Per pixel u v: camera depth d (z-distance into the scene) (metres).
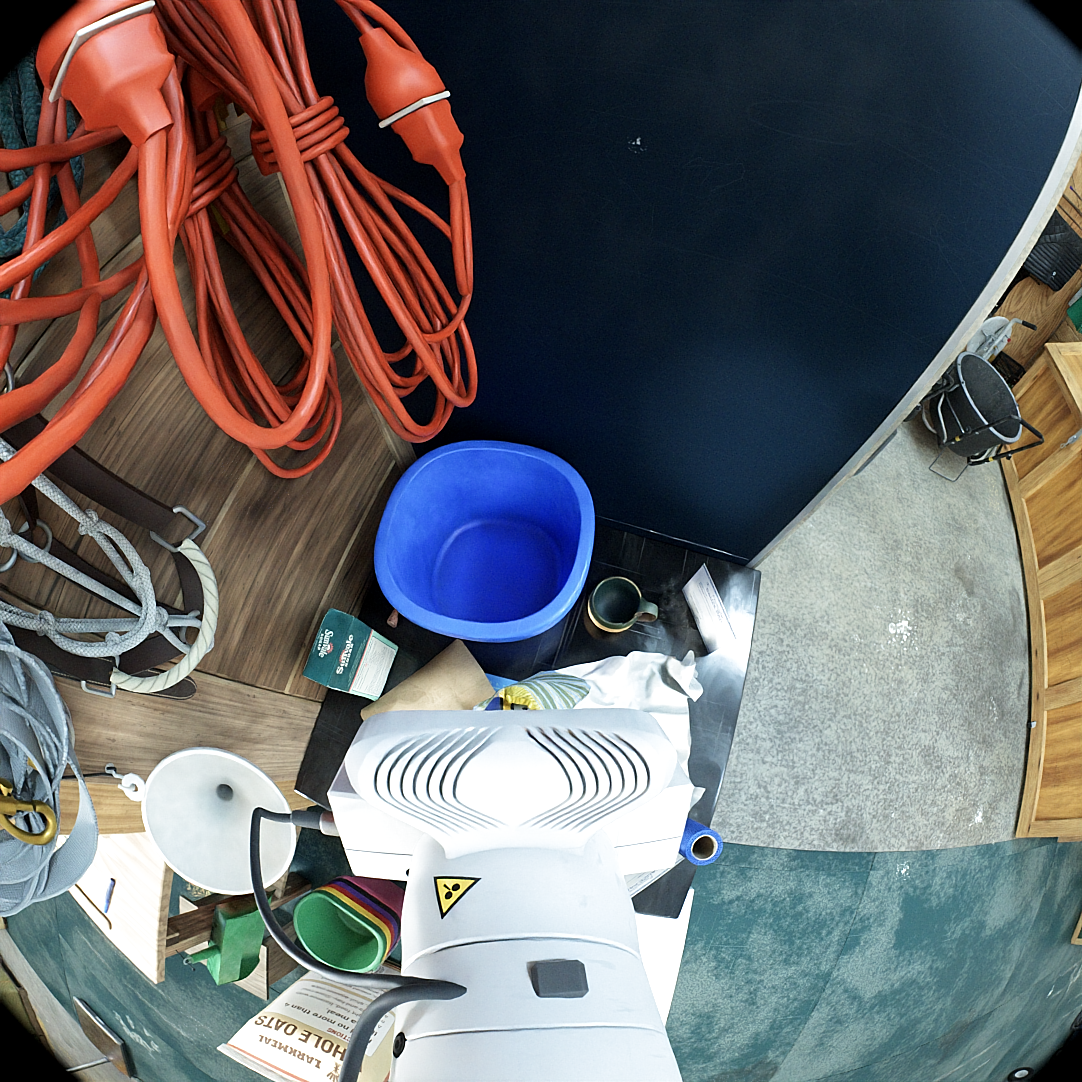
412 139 0.166
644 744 0.108
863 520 1.752
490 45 0.166
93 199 0.056
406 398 0.581
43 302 0.062
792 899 1.102
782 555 1.671
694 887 1.154
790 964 0.971
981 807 1.146
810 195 0.211
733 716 0.608
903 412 0.339
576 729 0.112
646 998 0.067
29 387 0.051
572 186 0.268
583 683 0.441
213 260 0.194
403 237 0.242
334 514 0.539
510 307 0.398
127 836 0.451
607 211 0.281
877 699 1.414
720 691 0.624
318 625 0.560
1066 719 1.020
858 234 0.220
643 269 0.321
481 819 0.106
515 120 0.223
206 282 0.202
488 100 0.210
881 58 0.093
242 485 0.362
